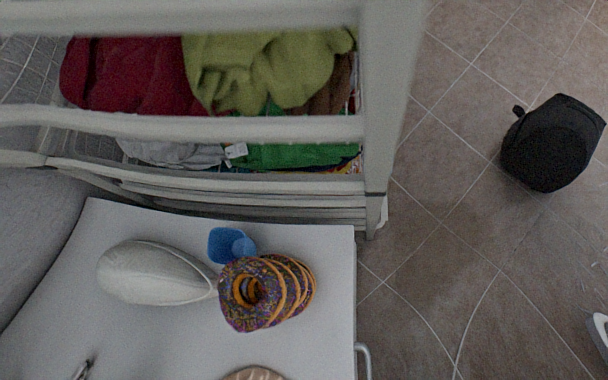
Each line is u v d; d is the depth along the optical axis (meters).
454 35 1.820
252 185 0.465
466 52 1.761
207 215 0.978
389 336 1.113
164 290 0.468
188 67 0.394
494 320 1.122
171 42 0.499
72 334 0.562
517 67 1.694
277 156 0.551
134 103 0.471
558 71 1.661
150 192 0.675
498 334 1.108
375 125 0.248
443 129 1.558
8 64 0.528
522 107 1.581
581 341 1.117
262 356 0.512
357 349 0.563
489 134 1.528
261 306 0.423
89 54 0.502
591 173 1.359
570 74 1.644
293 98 0.409
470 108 1.602
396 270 1.251
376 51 0.167
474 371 1.078
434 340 1.103
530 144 1.213
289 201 0.659
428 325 1.122
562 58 1.697
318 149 0.560
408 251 1.292
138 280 0.459
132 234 0.623
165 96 0.451
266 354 0.513
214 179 0.473
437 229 1.330
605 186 1.323
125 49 0.501
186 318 0.544
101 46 0.520
